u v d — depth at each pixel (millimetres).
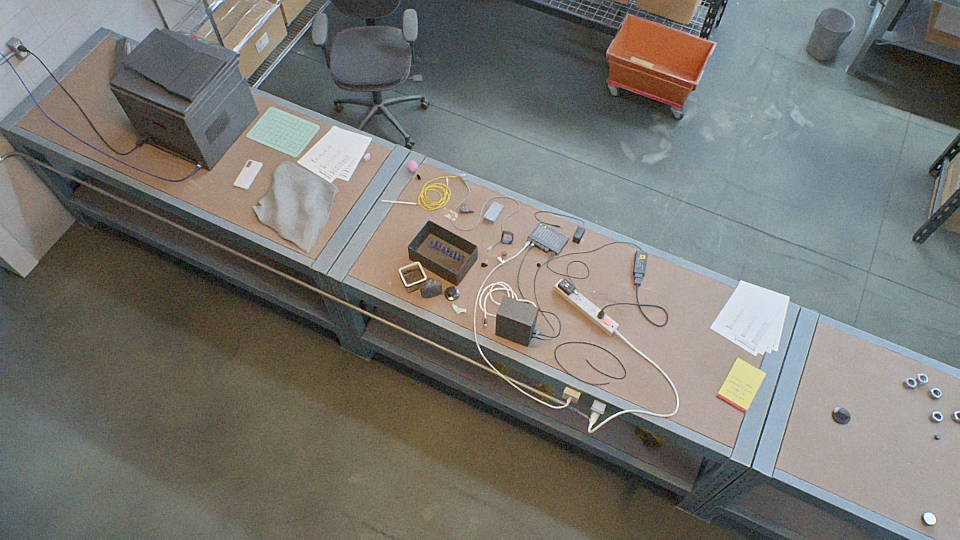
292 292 3851
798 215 4469
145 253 4312
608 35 5218
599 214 4465
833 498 2766
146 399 3872
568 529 3560
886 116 4861
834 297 4193
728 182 4588
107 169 3505
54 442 3757
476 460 3723
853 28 5265
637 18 4748
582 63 5082
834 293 4205
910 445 2866
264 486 3653
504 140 4744
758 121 4834
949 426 2904
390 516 3585
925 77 5035
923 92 4967
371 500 3623
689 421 2909
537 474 3690
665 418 2921
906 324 4111
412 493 3640
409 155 3556
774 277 4255
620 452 3444
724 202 4513
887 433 2889
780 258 4318
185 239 4008
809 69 5066
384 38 4363
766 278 4251
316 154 3554
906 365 3031
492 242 3314
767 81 5009
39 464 3701
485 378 3621
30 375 3935
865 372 3015
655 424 2910
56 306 4138
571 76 5022
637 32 4821
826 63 5095
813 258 4319
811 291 4211
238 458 3721
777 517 3302
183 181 3472
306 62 5073
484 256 3278
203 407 3852
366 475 3683
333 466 3704
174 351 4007
